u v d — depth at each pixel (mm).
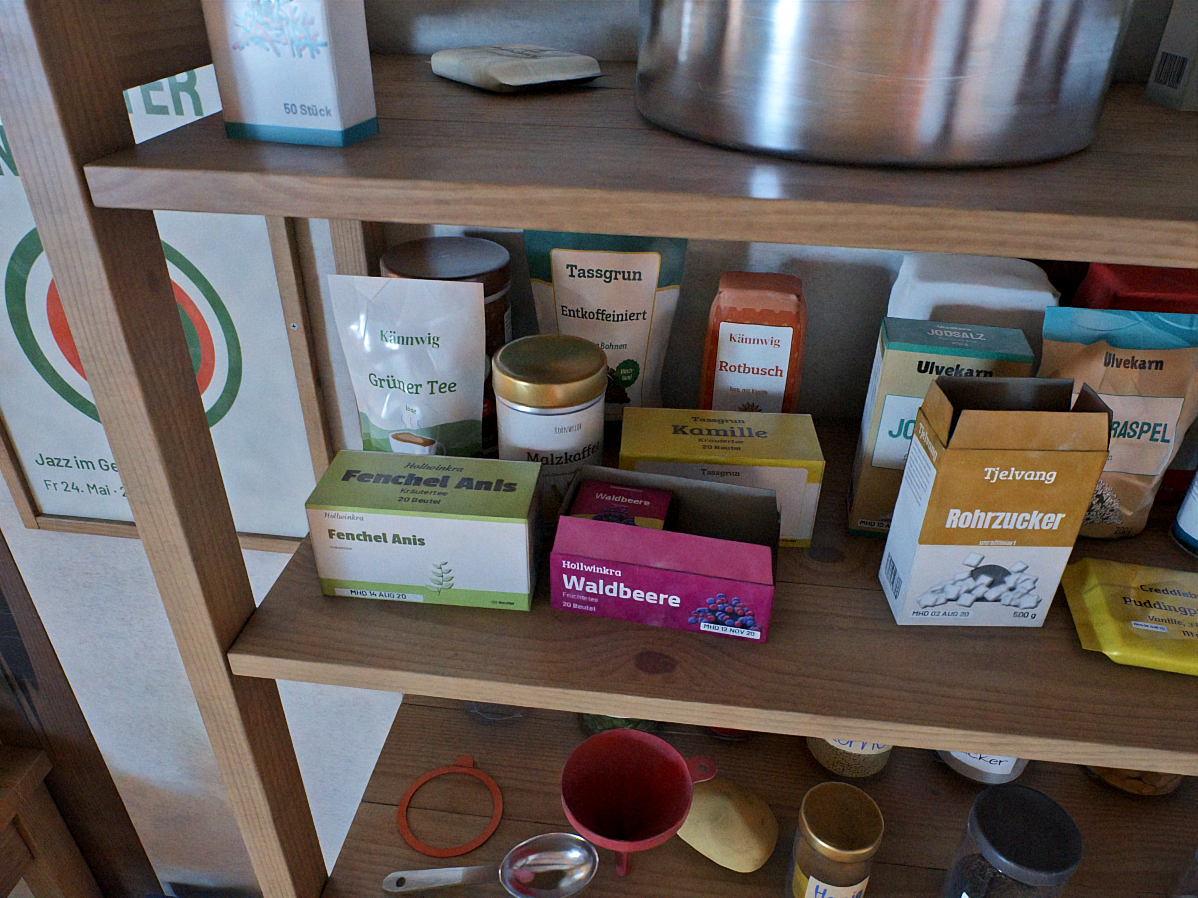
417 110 459
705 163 373
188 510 458
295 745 1090
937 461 477
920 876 703
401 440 614
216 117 437
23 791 1127
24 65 335
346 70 378
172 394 435
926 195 337
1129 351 548
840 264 682
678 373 750
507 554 518
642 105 441
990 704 483
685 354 739
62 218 368
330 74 371
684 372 748
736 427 595
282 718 590
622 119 448
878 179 356
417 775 777
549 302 654
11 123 348
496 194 342
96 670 1060
